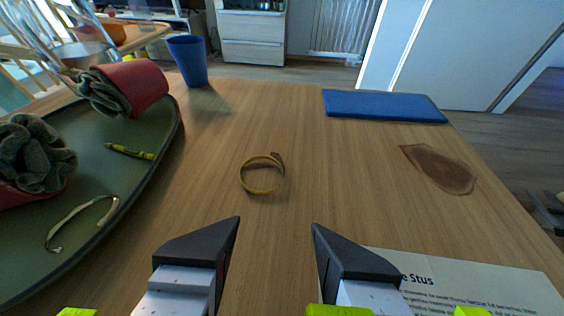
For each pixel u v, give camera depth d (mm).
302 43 2653
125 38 643
